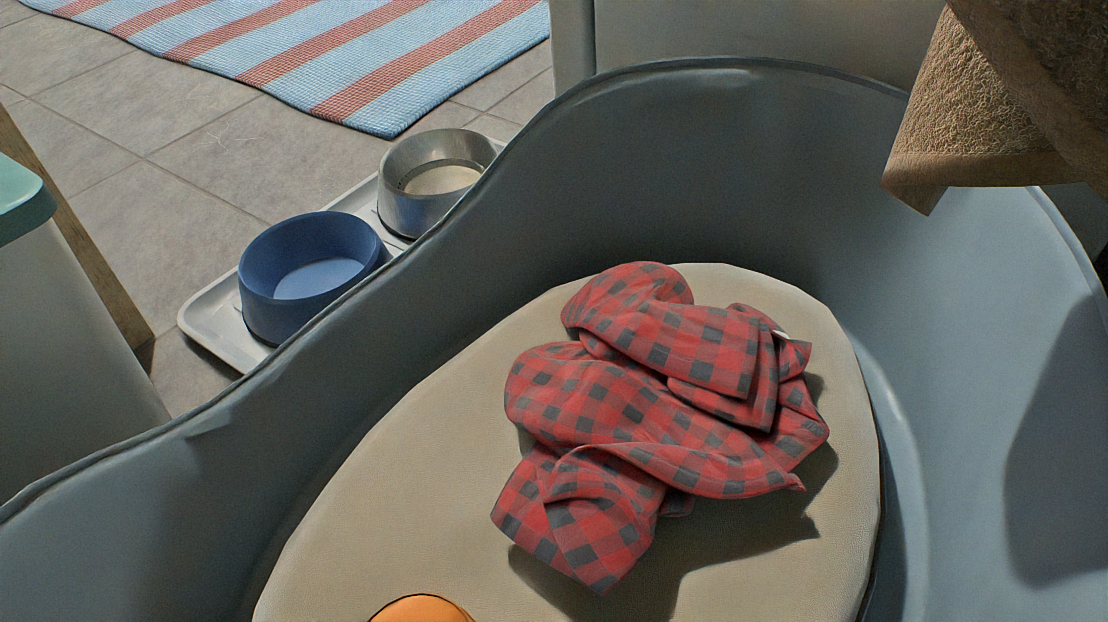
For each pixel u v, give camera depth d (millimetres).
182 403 622
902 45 543
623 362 510
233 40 1125
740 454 446
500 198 606
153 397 528
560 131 595
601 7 683
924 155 274
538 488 447
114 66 1106
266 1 1239
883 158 546
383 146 895
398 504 467
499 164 597
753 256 665
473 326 648
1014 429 414
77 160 917
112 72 1091
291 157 890
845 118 558
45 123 991
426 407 528
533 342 565
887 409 566
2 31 1231
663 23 653
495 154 763
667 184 642
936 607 440
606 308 535
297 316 626
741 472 435
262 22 1176
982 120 249
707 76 584
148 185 866
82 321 454
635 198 647
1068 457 348
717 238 668
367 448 501
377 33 1119
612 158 621
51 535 355
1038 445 383
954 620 403
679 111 602
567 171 616
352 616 417
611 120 601
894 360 573
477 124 920
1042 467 371
